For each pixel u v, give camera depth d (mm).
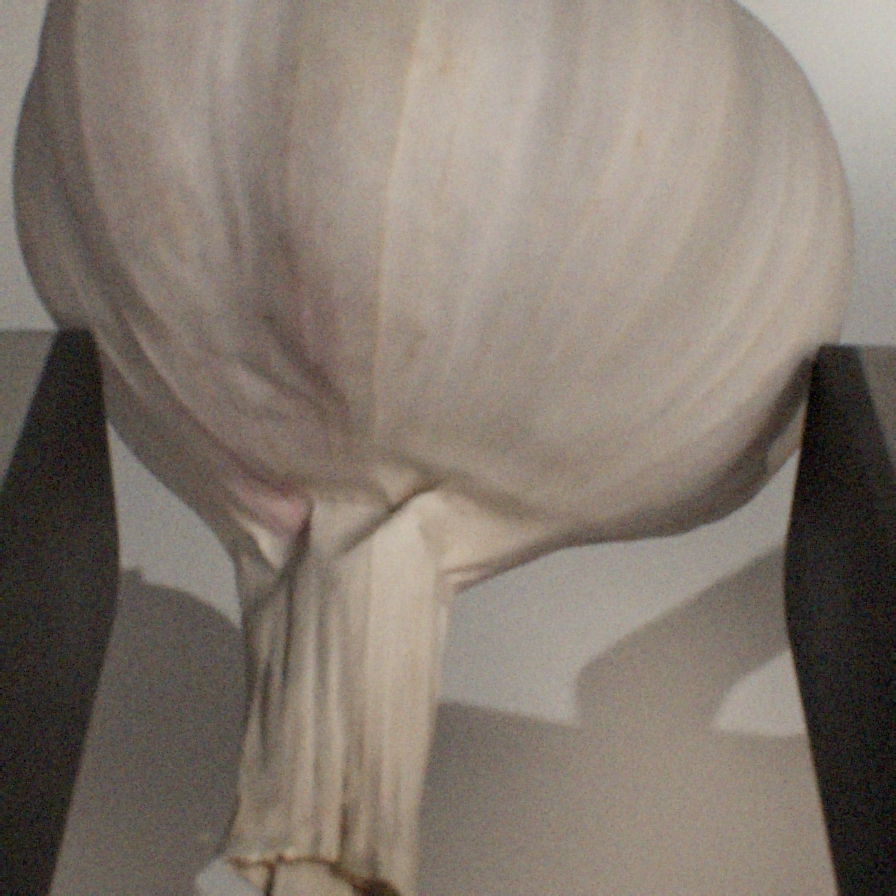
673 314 105
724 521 244
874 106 251
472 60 100
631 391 107
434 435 108
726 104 103
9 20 242
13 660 92
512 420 106
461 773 238
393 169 99
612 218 100
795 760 242
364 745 103
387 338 103
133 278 107
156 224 105
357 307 102
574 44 100
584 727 240
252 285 104
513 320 103
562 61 100
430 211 100
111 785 234
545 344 103
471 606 240
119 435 128
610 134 99
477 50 100
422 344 103
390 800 101
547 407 106
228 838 100
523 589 241
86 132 105
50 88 107
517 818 238
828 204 112
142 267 106
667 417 109
